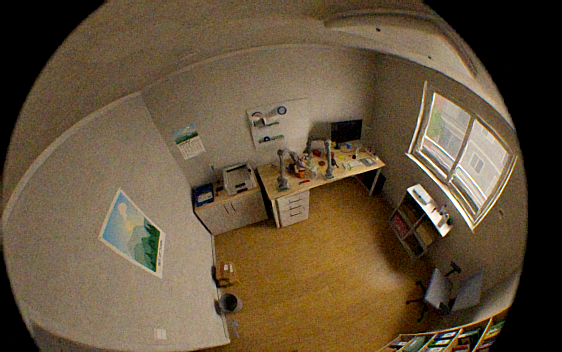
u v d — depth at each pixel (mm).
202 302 1442
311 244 2204
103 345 281
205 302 1502
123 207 813
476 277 507
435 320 989
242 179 1972
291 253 2180
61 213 319
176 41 301
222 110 1586
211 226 2334
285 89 1547
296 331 1539
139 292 721
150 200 1165
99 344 263
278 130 1929
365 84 1553
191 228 1860
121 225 758
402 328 1168
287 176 2054
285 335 1531
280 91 1558
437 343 418
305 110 1778
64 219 335
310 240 2244
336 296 1700
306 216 2372
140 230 940
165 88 1178
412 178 1660
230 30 380
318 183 1887
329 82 1528
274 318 1684
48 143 181
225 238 2520
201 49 593
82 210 465
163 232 1238
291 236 2341
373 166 1921
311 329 1519
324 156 2202
